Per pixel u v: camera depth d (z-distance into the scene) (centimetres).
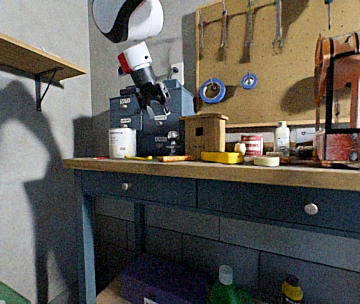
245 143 69.2
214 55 81.4
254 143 67.4
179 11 89.4
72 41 107.2
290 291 62.3
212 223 88.4
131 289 74.3
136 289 72.9
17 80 82.7
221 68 80.0
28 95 86.8
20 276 84.9
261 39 72.5
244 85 71.5
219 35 79.5
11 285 81.7
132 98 79.3
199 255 91.8
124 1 33.4
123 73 55.7
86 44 116.0
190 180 47.6
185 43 89.1
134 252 110.5
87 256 69.1
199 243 91.4
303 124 68.9
